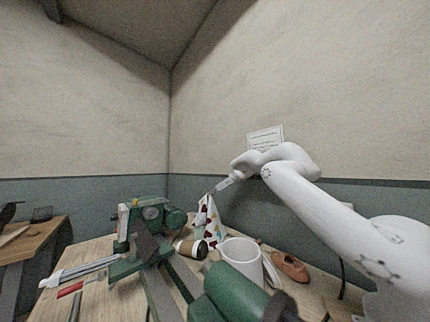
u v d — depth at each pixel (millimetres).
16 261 465
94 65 1124
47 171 874
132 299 297
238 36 757
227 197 709
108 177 1083
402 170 297
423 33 292
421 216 274
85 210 968
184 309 274
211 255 443
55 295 309
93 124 1066
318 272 364
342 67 393
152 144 1359
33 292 777
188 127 1147
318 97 432
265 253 448
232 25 808
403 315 173
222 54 861
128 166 1189
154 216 451
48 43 959
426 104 281
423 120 282
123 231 429
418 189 280
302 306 275
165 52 1387
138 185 1222
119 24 1114
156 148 1381
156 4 984
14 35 860
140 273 325
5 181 766
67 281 348
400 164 300
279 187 246
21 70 860
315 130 430
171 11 1029
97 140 1069
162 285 271
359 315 248
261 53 623
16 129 816
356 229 154
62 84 978
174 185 1266
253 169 475
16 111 825
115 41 1259
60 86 970
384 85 328
